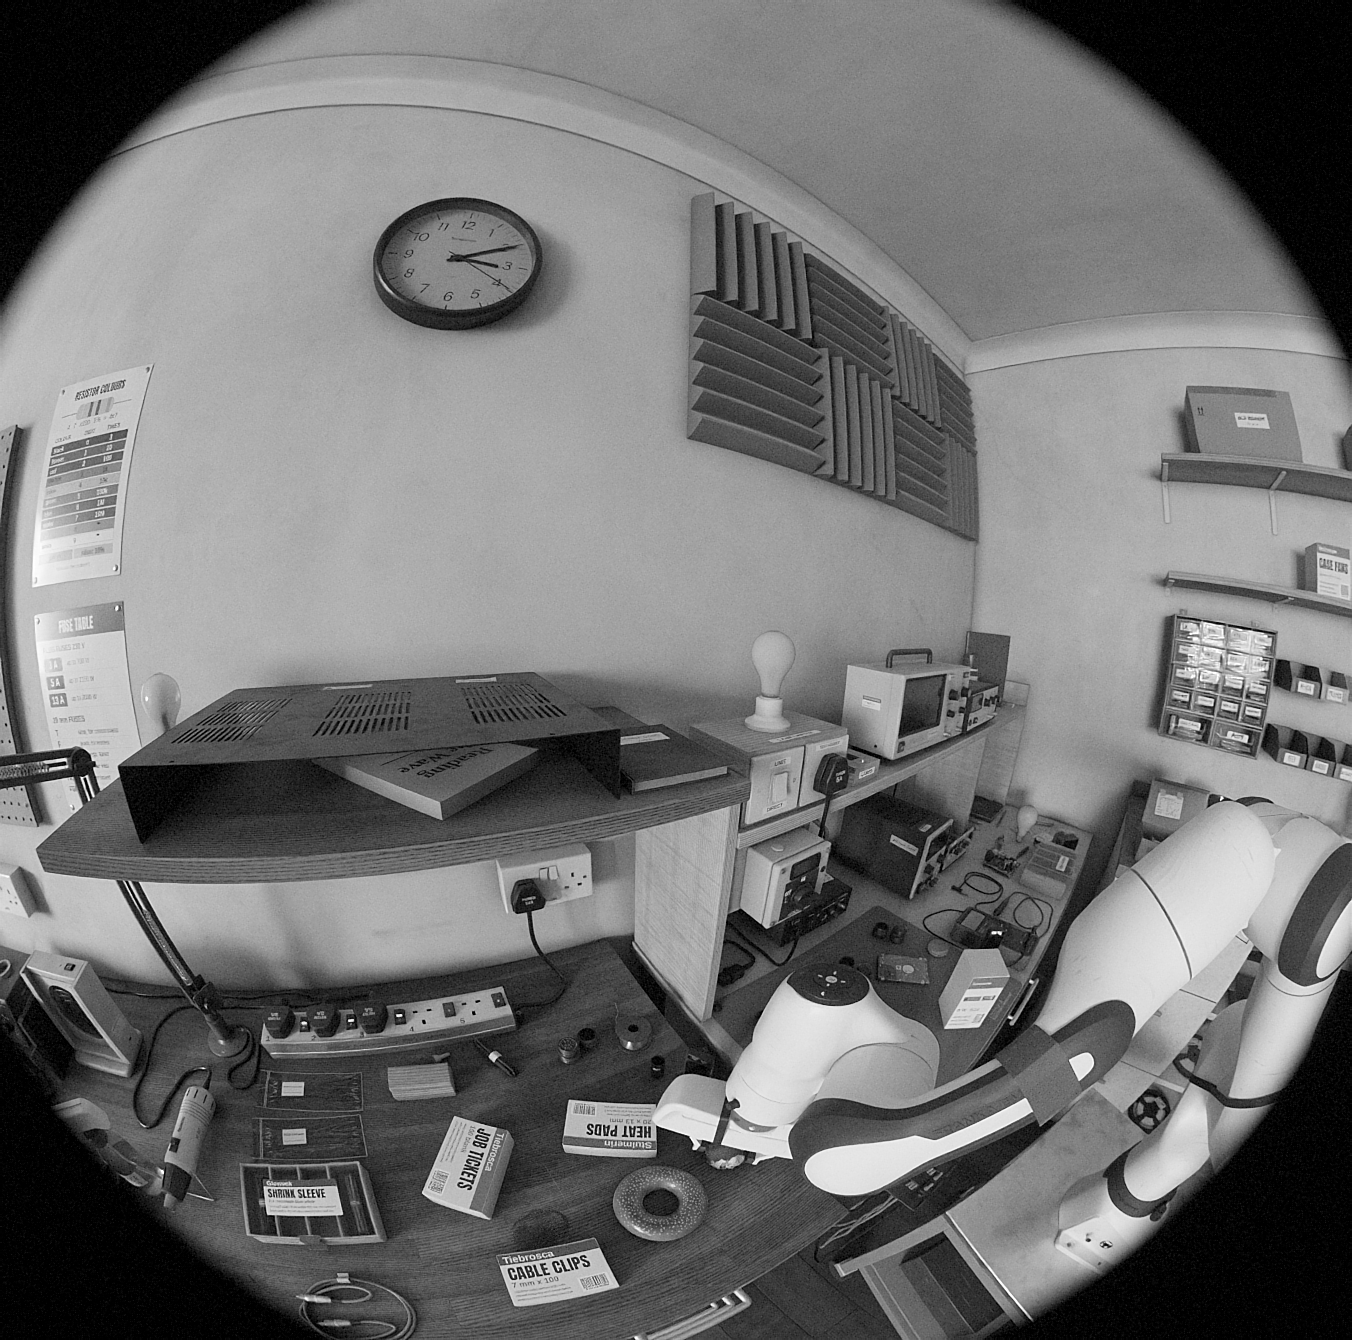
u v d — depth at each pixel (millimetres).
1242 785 476
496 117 351
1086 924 183
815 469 804
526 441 550
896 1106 171
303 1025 358
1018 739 1170
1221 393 344
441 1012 472
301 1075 301
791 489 805
